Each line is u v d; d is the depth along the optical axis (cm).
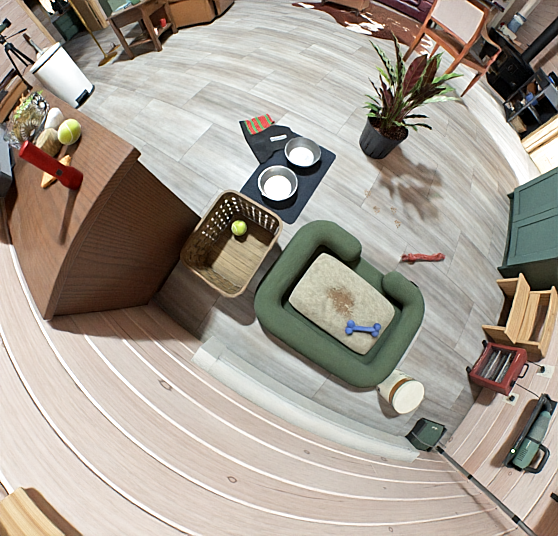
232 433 42.0
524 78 70.3
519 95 103.5
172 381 48.2
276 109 103.1
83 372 27.8
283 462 38.6
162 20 100.3
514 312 62.5
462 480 33.3
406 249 90.1
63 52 59.5
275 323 71.9
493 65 105.4
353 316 77.8
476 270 87.9
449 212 93.4
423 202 94.1
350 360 70.9
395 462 52.6
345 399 79.0
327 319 78.0
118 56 125.4
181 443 29.7
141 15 74.7
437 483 34.3
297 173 95.7
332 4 139.3
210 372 64.2
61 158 32.6
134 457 19.2
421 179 96.4
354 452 55.2
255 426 50.0
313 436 58.0
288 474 34.2
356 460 49.7
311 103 104.0
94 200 30.3
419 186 95.6
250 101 104.4
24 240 29.2
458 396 75.6
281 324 71.9
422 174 96.9
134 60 120.1
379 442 58.9
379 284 84.7
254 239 90.7
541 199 57.3
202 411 44.2
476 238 91.0
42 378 17.3
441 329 83.3
